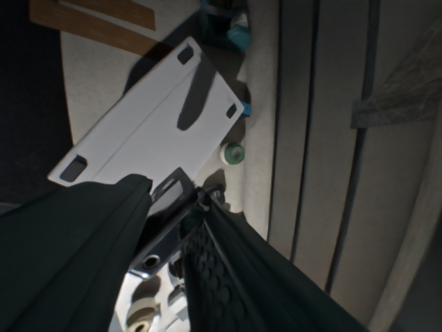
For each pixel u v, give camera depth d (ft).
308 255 0.778
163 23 0.777
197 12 0.877
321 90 0.645
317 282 0.729
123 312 0.896
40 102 2.035
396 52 0.400
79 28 0.576
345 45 0.530
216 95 0.577
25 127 1.976
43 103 2.059
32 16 0.481
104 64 0.660
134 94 0.411
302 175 0.801
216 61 1.021
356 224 0.555
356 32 0.489
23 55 1.816
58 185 2.333
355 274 0.560
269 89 0.966
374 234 0.499
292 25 0.740
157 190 0.288
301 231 0.815
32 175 2.107
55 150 2.245
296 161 0.816
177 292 1.106
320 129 0.670
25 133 1.986
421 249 0.228
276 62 0.881
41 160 2.152
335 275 0.665
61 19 0.534
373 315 0.471
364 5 0.451
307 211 0.771
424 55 0.171
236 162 1.051
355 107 0.525
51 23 0.518
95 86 0.656
